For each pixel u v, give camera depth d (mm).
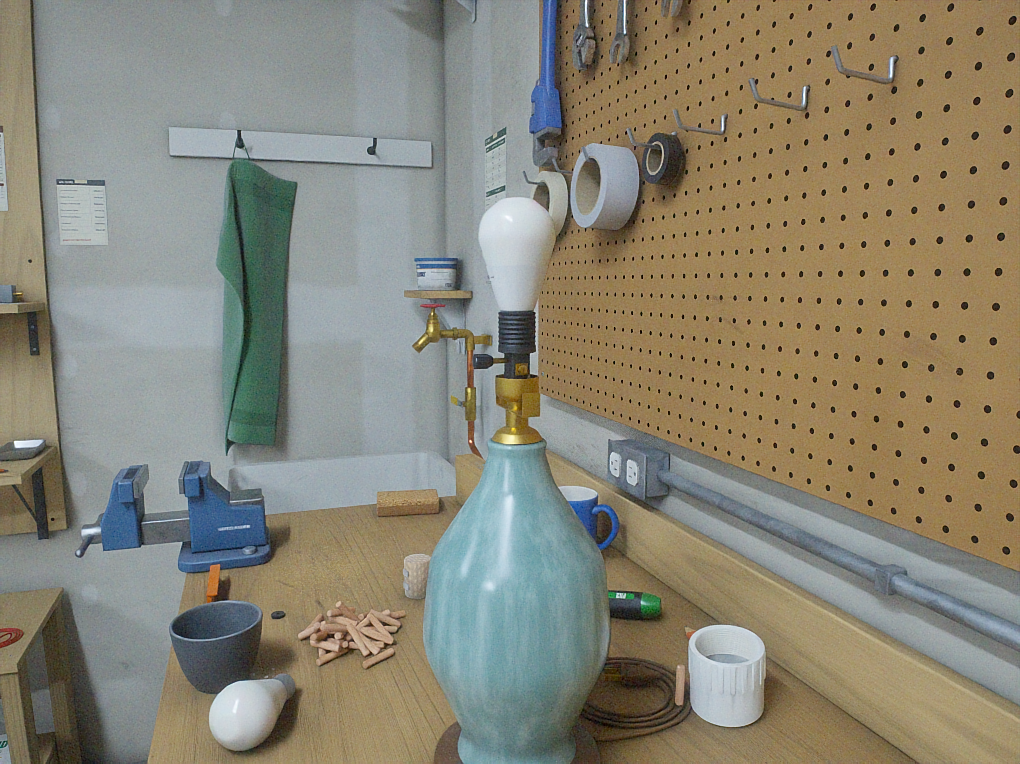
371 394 2016
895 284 586
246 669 701
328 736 630
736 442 797
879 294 602
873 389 613
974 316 520
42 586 1778
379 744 620
